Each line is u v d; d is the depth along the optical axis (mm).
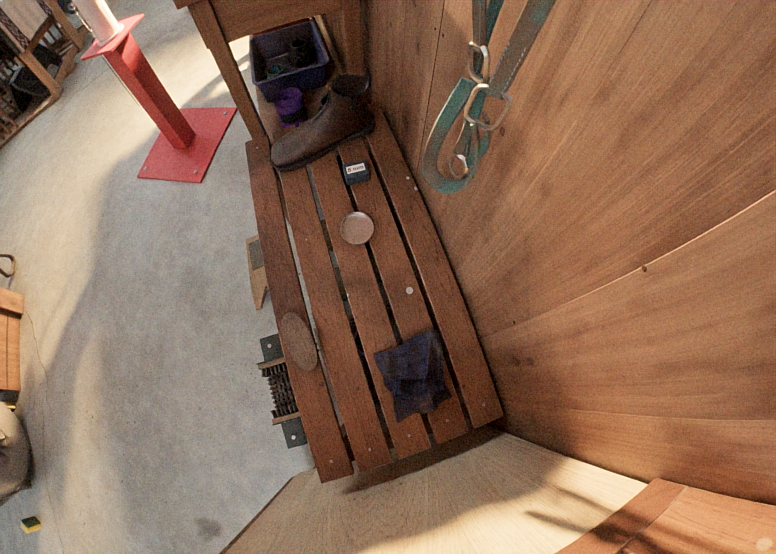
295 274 683
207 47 607
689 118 122
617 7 134
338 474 557
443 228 676
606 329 260
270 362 970
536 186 317
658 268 183
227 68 648
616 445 263
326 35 1355
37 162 1473
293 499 617
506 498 338
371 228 710
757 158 85
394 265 686
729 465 119
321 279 678
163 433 980
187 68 1606
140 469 929
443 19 359
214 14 509
